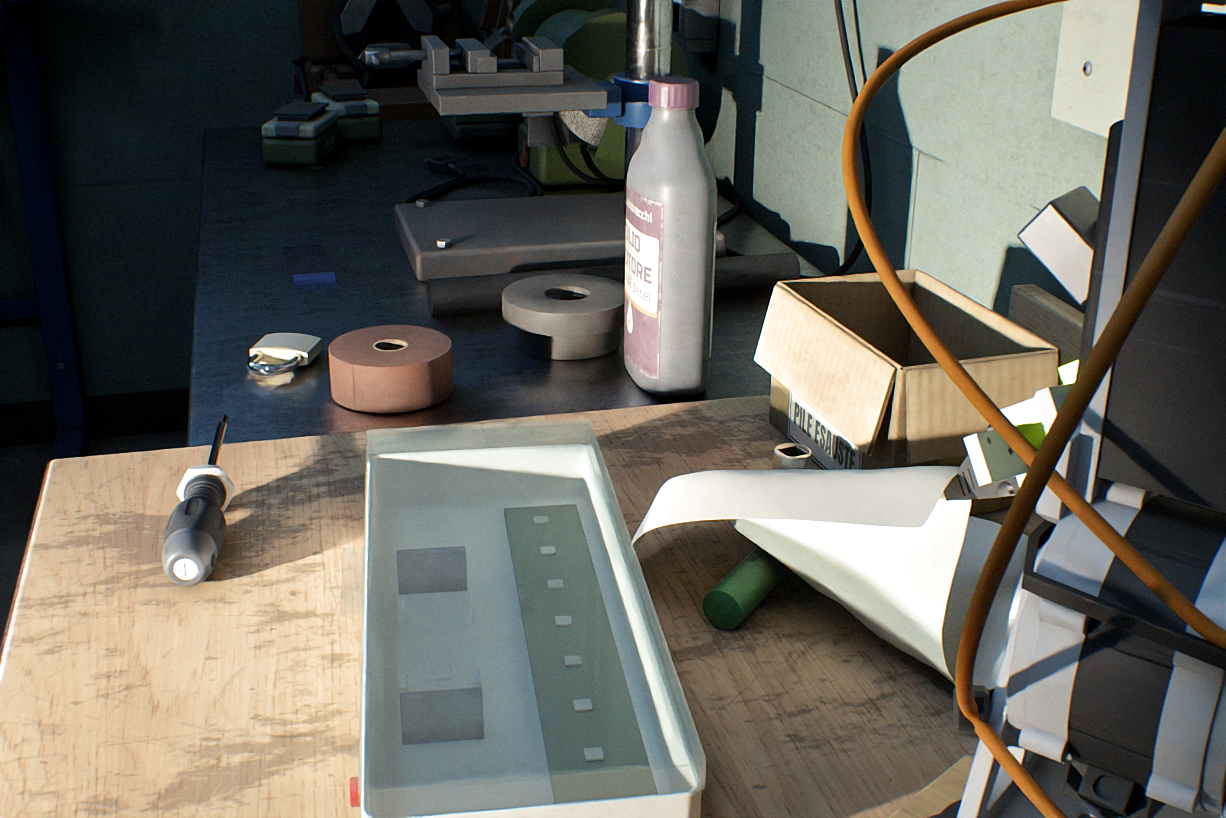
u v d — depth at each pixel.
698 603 0.743
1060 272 0.593
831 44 1.394
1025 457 0.376
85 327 3.019
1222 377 0.365
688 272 1.067
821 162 1.444
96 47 2.813
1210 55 0.342
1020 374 0.809
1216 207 0.353
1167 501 0.401
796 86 1.492
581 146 1.724
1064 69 0.936
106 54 2.823
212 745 0.620
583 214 1.508
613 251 1.416
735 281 1.351
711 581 0.765
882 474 0.672
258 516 0.826
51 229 2.865
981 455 0.554
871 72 1.311
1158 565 0.378
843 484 0.669
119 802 0.582
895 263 1.297
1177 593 0.357
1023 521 0.299
